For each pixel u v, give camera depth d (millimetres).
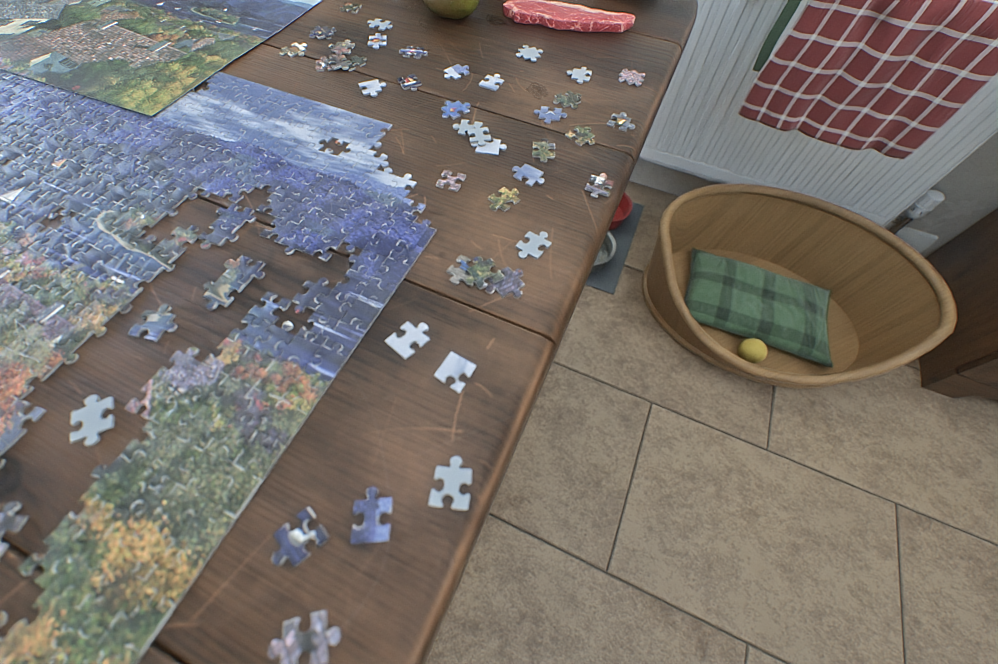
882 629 793
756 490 918
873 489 927
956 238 1136
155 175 297
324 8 440
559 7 436
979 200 1068
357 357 230
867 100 731
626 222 1327
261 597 172
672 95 1080
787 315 1069
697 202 1102
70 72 359
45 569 173
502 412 216
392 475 198
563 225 287
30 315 235
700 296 1104
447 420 213
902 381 1069
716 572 834
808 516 894
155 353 227
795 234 1152
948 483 939
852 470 948
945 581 838
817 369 1062
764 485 924
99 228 270
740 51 944
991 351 919
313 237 272
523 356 234
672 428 985
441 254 270
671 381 1048
